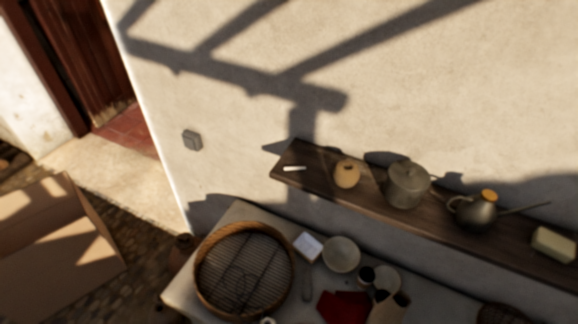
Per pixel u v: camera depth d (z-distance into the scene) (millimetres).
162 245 2205
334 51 828
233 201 1610
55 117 2800
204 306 1153
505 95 707
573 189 774
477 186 896
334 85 896
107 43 2937
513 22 614
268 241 1360
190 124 1339
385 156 979
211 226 1948
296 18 817
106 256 1876
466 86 733
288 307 1160
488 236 822
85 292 1921
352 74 848
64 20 2486
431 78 758
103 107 3075
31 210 1852
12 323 1800
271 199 1434
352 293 1200
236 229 1364
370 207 881
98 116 3064
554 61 624
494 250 792
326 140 1047
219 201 1680
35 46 2391
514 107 714
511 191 857
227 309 1148
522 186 832
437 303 1185
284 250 1329
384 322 970
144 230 2289
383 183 949
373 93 856
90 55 2806
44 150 2804
